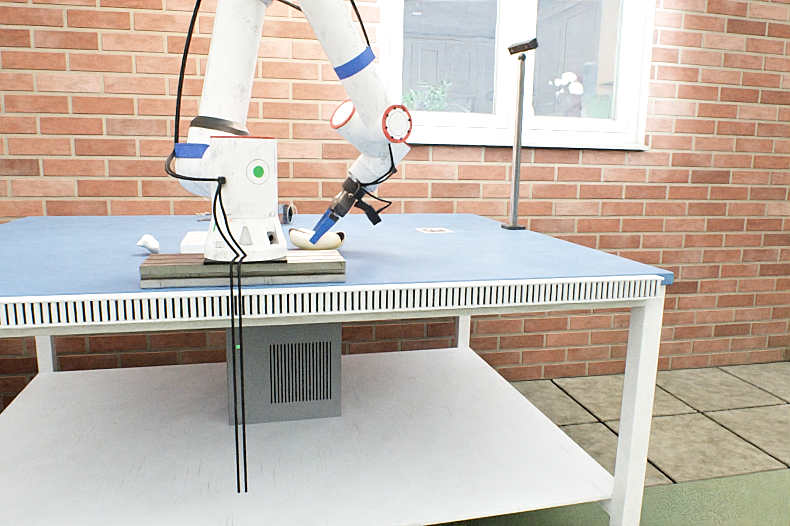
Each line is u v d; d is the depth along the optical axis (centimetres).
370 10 225.9
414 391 194.9
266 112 224.4
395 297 106.2
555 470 147.2
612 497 137.1
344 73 114.3
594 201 260.6
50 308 92.6
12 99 205.2
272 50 220.9
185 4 211.8
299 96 225.9
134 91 213.3
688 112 262.5
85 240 149.4
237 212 101.2
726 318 286.8
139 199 220.5
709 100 264.0
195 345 234.3
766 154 275.5
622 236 266.3
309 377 170.6
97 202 217.2
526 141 248.3
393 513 128.3
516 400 189.3
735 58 262.9
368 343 249.5
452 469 146.9
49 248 136.6
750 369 288.2
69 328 97.2
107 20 207.3
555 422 227.3
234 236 101.1
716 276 281.2
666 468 194.3
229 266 102.1
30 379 223.0
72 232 162.8
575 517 167.4
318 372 171.1
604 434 218.0
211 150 101.8
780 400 250.9
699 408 241.9
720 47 260.3
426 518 126.8
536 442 161.6
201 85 217.8
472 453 155.1
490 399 189.7
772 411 239.7
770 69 267.7
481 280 112.9
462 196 246.9
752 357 294.5
